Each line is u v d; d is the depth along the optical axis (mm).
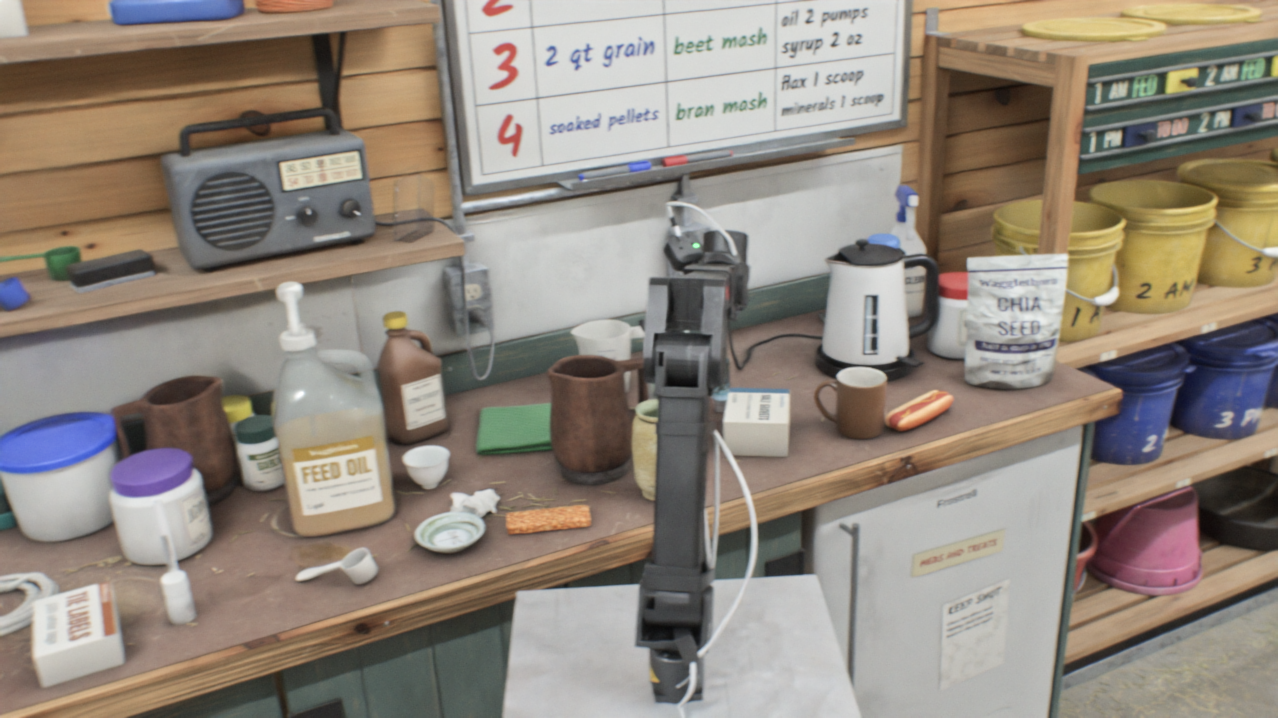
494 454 1836
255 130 1779
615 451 1705
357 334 1961
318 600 1478
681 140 2100
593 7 1940
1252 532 2833
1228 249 2492
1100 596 2718
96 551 1615
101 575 1557
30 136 1647
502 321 2074
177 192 1585
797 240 2303
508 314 2075
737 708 1227
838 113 2232
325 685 1479
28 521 1632
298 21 1532
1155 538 2683
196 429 1669
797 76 2163
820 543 1791
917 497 1850
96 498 1648
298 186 1660
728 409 1814
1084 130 1999
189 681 1367
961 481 1883
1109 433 2532
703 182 2158
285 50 1759
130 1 1521
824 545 1794
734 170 2192
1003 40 2140
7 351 1727
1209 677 2596
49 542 1644
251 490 1760
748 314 2293
